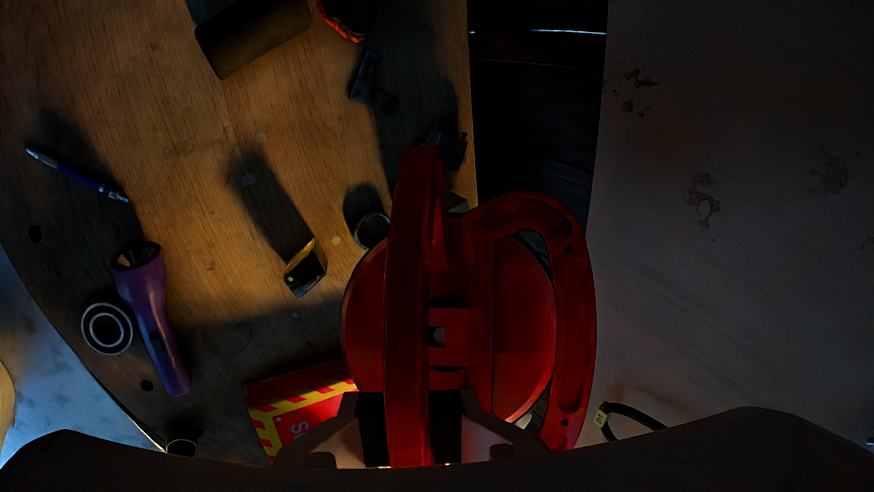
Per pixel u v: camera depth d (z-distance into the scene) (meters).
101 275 0.198
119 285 0.192
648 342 0.380
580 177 0.477
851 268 0.173
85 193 0.156
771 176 0.199
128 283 0.194
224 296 0.326
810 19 0.119
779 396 0.263
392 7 0.290
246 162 0.280
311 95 0.293
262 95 0.256
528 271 0.151
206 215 0.273
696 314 0.311
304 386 0.427
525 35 0.317
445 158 0.424
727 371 0.306
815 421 0.236
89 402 0.241
